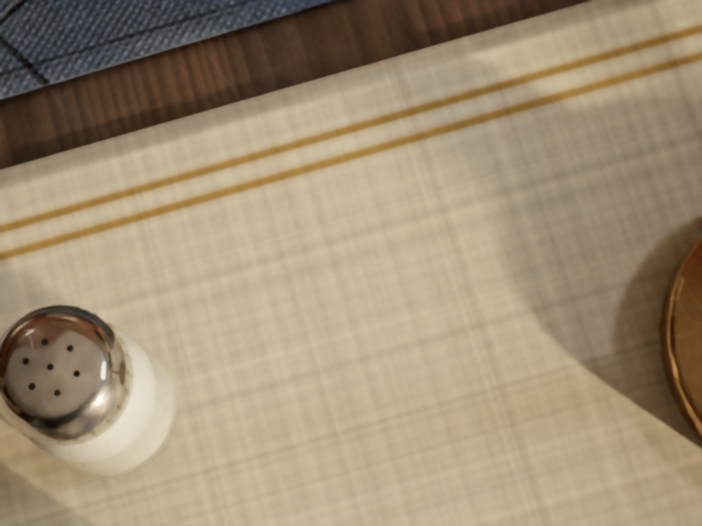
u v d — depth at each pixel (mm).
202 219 413
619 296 400
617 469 389
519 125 414
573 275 403
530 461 391
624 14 420
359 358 401
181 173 417
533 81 416
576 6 421
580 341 398
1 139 425
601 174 409
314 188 413
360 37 425
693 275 388
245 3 426
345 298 405
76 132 424
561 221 407
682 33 417
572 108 414
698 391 381
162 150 419
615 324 399
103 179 418
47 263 413
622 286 401
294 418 398
